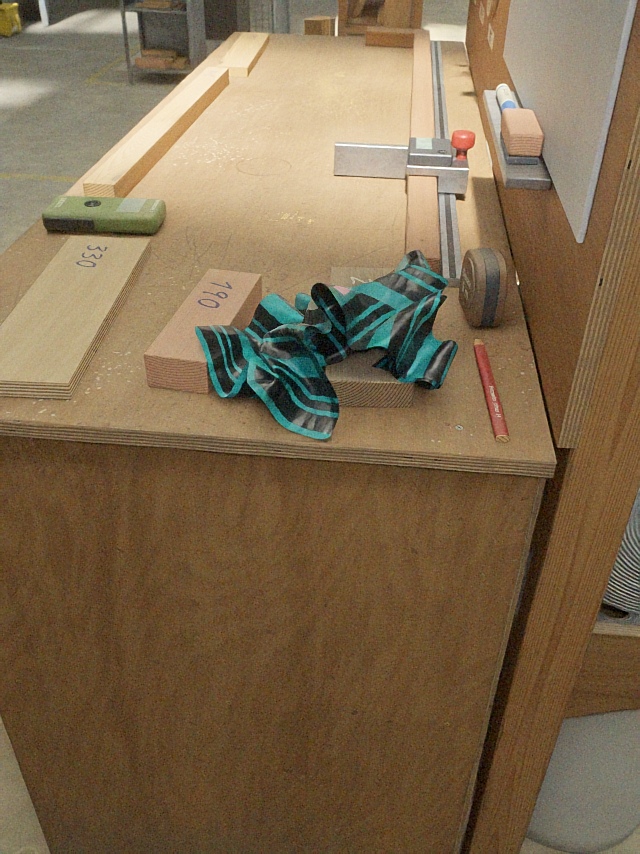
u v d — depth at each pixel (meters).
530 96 0.924
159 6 5.166
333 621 0.839
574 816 1.229
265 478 0.734
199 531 0.782
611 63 0.571
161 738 0.999
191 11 5.077
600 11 0.615
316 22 2.201
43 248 0.997
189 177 1.222
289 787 1.036
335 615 0.834
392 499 0.734
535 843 1.302
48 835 1.177
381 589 0.804
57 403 0.721
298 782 1.027
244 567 0.805
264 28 7.170
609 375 0.656
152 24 5.469
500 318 0.841
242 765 1.016
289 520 0.762
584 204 0.621
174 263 0.969
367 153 1.213
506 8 1.267
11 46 6.314
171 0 5.371
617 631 0.902
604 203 0.584
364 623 0.836
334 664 0.881
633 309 0.620
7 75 5.525
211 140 1.379
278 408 0.682
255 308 0.862
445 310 0.883
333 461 0.715
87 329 0.796
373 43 2.072
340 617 0.835
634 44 0.538
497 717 0.974
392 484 0.723
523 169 0.811
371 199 1.160
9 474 0.763
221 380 0.728
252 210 1.116
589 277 0.612
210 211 1.109
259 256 0.990
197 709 0.955
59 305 0.836
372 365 0.730
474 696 0.889
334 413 0.688
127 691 0.948
